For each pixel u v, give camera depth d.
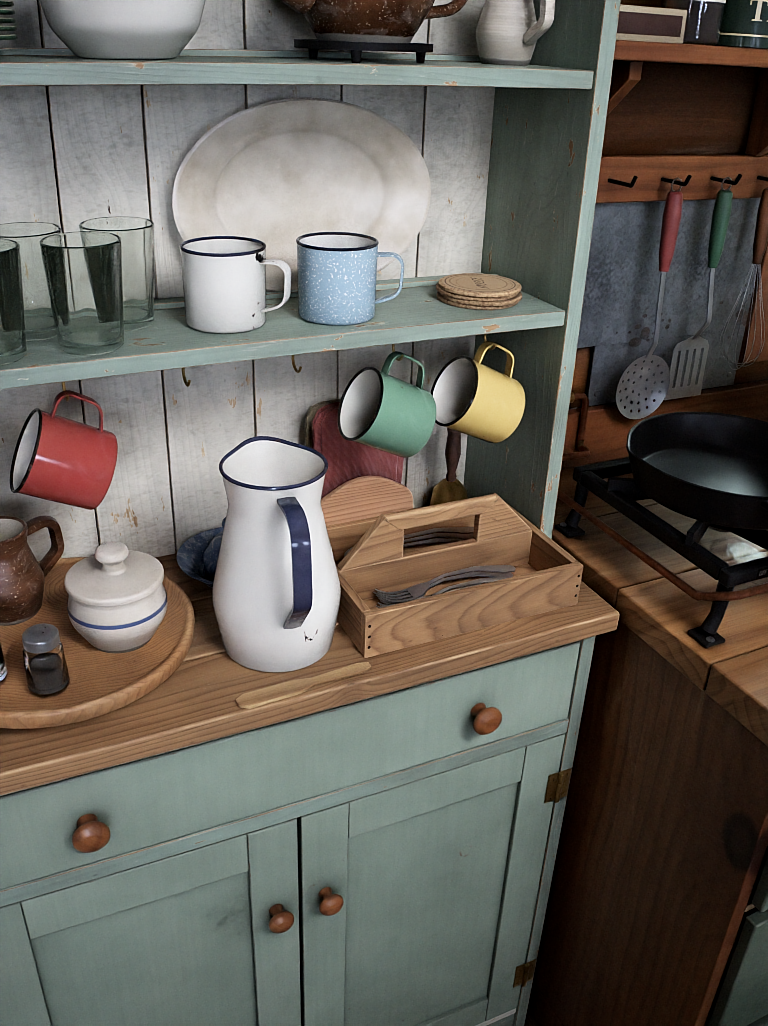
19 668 0.914
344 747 1.031
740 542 1.219
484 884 1.279
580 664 1.143
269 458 0.983
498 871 1.279
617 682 1.162
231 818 1.006
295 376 1.145
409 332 0.968
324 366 1.156
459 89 1.070
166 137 0.958
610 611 1.100
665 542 1.057
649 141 1.245
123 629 0.910
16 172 0.912
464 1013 1.402
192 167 0.959
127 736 0.880
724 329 1.438
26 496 1.065
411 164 1.061
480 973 1.381
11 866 0.907
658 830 1.134
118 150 0.944
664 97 1.220
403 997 1.321
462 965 1.350
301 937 1.158
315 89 1.001
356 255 0.924
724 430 1.209
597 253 1.272
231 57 0.893
